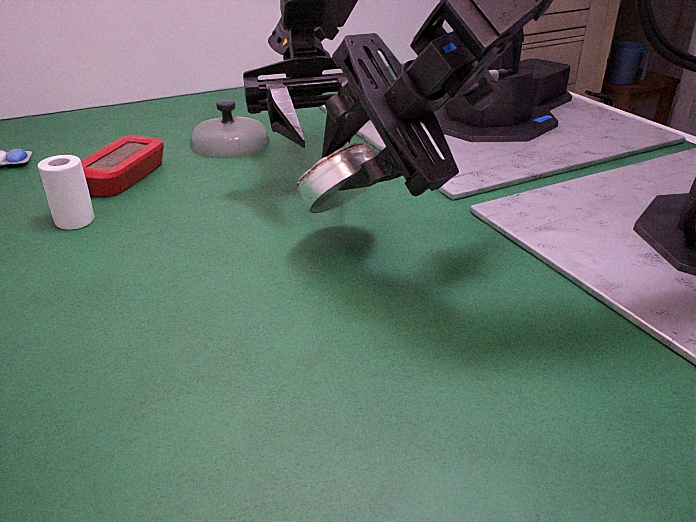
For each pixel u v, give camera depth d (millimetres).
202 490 422
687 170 834
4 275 649
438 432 463
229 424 472
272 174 859
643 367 522
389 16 1277
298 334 562
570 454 446
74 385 510
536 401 490
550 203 757
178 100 1138
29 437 464
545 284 627
